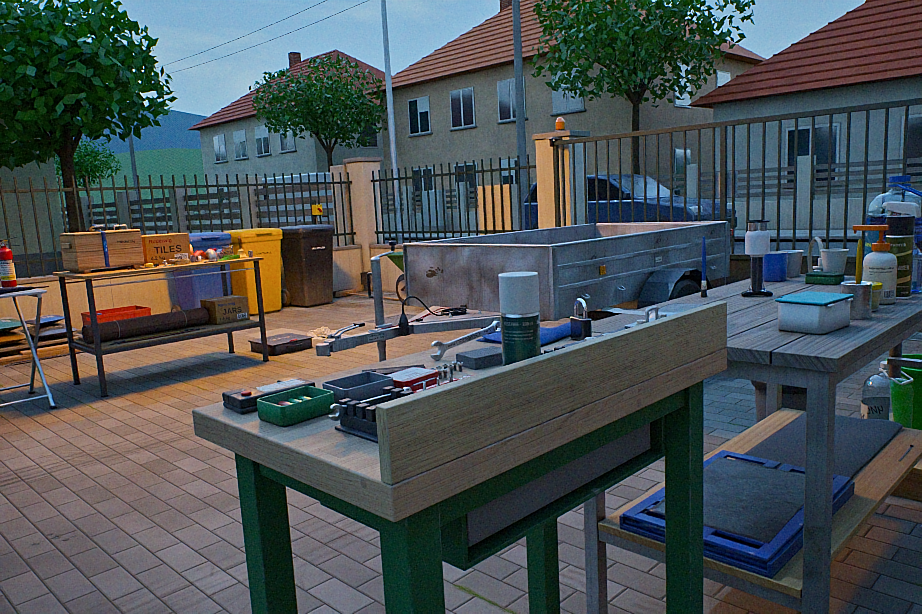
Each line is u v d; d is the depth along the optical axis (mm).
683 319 1106
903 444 2130
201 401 4179
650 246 4297
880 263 1756
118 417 3937
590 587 1780
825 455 1328
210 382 4633
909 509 2360
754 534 1545
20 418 4021
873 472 1940
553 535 1507
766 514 1635
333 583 2088
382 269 8834
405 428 710
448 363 1214
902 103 4598
